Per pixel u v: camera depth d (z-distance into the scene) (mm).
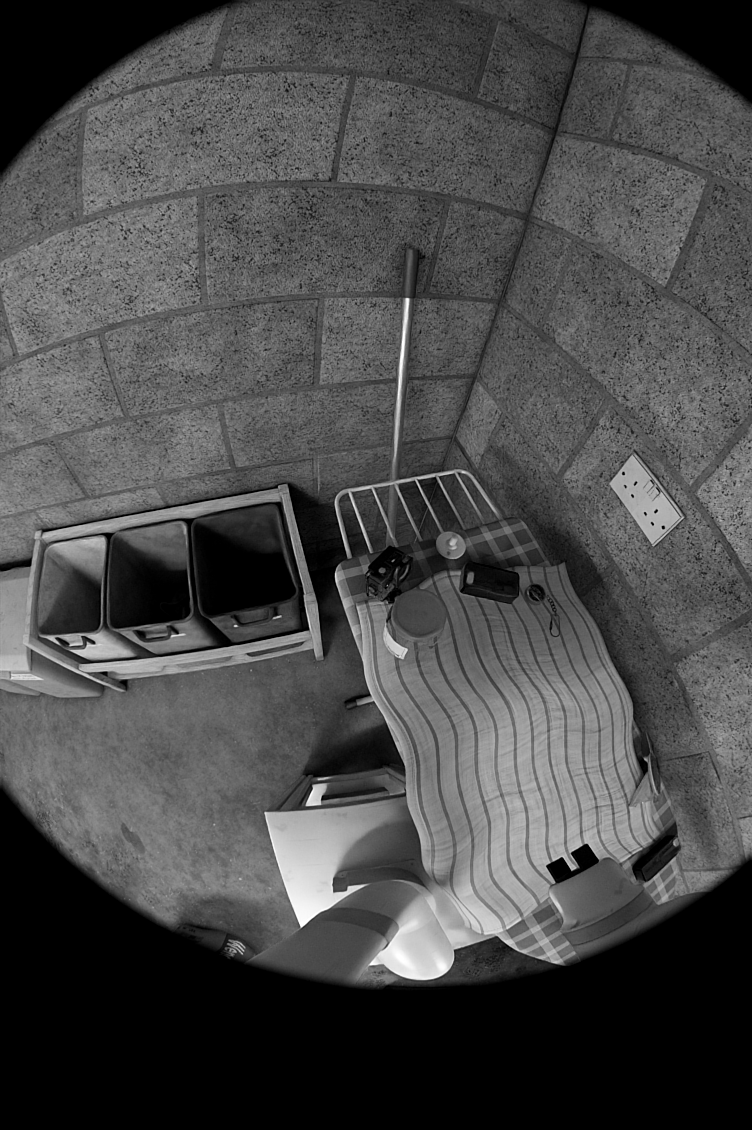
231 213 437
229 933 334
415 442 1080
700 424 417
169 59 149
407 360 732
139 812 612
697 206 297
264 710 1045
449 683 466
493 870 271
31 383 436
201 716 962
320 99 328
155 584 999
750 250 252
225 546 1007
